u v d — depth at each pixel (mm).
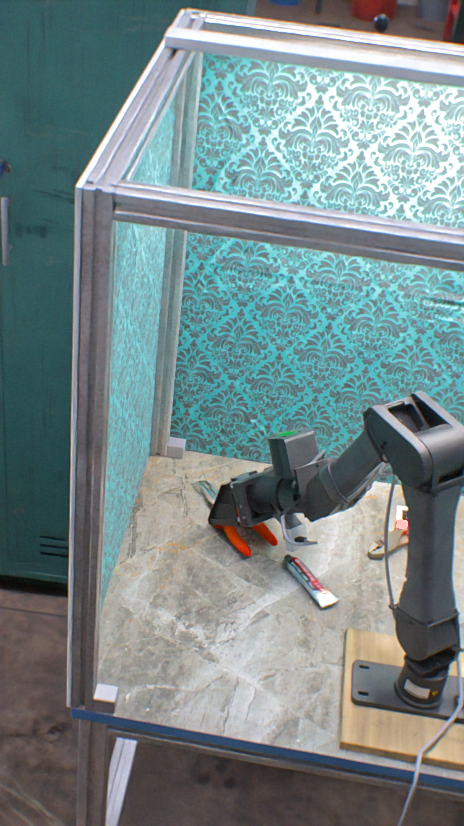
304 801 2215
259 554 1719
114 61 1799
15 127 1889
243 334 1755
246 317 1735
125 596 1621
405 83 1474
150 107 1161
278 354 1767
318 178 1575
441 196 1562
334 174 1568
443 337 1700
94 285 1056
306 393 1805
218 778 2242
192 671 1516
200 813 2173
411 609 1402
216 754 1475
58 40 1788
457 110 1484
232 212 979
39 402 2249
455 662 1548
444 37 6569
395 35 6582
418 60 1320
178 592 1637
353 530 1784
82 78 1822
